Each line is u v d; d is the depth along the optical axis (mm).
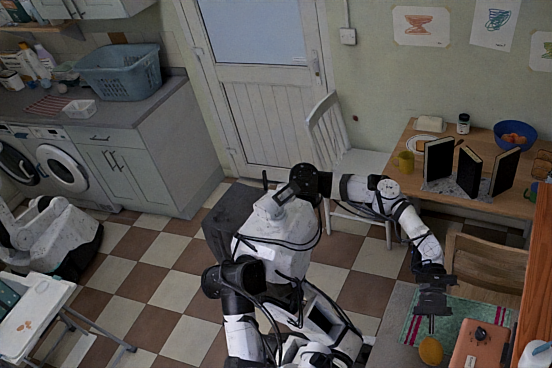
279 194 1152
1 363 1840
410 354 1408
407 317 1481
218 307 2636
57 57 2694
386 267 2777
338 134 2733
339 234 2946
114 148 2523
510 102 2220
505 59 2026
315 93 2510
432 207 3024
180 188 2874
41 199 2617
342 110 2568
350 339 1769
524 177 2131
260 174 3235
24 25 2323
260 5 2112
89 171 2789
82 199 3174
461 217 3015
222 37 2330
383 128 2603
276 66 2412
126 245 2970
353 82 2383
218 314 2607
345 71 2334
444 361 1392
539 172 2093
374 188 1403
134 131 2350
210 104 2769
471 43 2006
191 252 2901
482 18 1884
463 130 2304
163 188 2743
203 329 2549
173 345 2491
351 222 3007
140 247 2951
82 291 2745
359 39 2146
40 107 2502
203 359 2436
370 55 2212
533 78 2065
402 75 2267
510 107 2245
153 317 2607
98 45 2533
